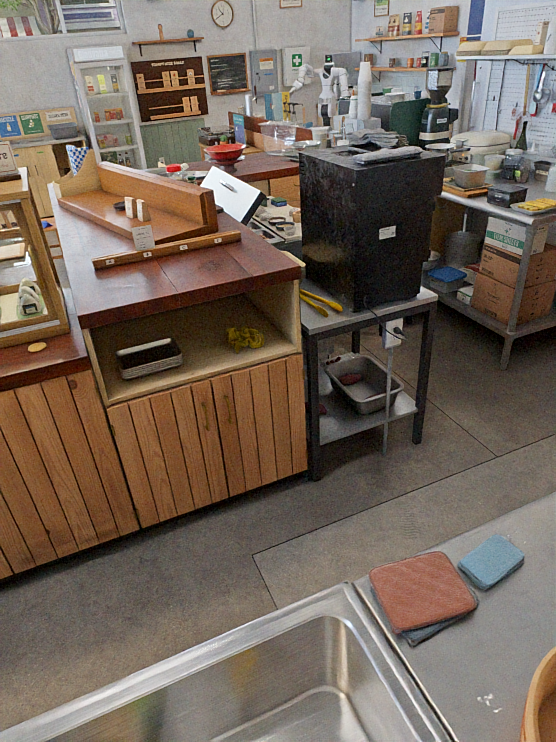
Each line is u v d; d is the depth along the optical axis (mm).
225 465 2094
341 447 2551
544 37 2880
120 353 1949
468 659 787
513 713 721
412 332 3484
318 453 2279
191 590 1932
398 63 6685
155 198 2384
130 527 2049
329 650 906
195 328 2179
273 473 2226
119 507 1979
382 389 2543
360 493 2286
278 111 6246
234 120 5767
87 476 1854
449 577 881
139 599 1915
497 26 3266
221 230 2194
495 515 2132
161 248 1946
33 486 1786
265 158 3518
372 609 867
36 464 1750
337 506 2231
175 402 1853
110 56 5928
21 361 1631
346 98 4066
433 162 1837
